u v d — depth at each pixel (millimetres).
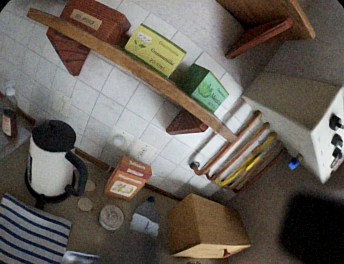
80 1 145
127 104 418
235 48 315
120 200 470
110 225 339
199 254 386
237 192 593
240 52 306
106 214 360
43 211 242
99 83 373
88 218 334
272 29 196
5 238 111
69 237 249
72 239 250
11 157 255
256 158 458
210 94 297
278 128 357
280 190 499
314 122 172
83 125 437
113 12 175
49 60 303
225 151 445
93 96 391
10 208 168
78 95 382
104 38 203
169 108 436
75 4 148
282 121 275
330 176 288
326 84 162
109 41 222
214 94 303
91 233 303
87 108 408
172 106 433
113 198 457
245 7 224
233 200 704
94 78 363
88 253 249
